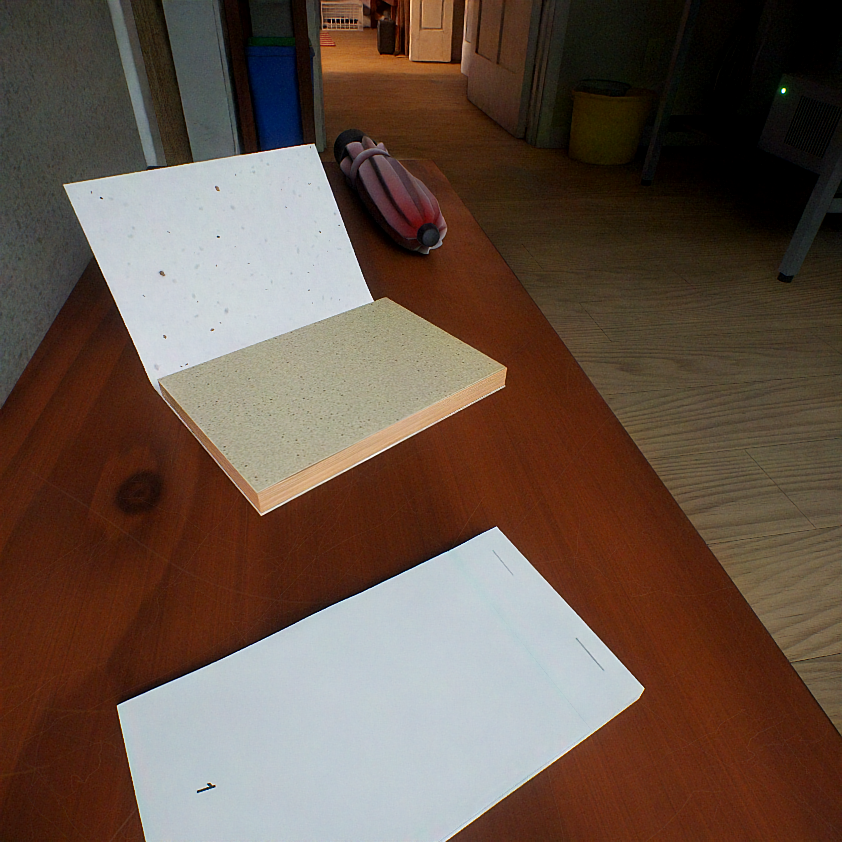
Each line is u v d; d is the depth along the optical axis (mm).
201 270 321
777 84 2514
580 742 174
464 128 2734
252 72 1697
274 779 157
